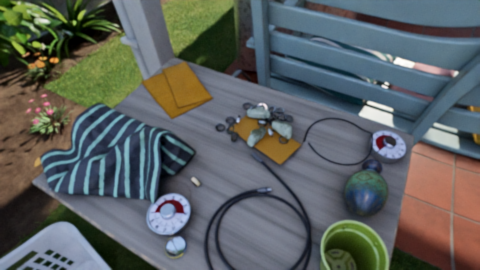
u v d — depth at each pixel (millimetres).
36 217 1294
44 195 1368
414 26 2263
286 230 464
